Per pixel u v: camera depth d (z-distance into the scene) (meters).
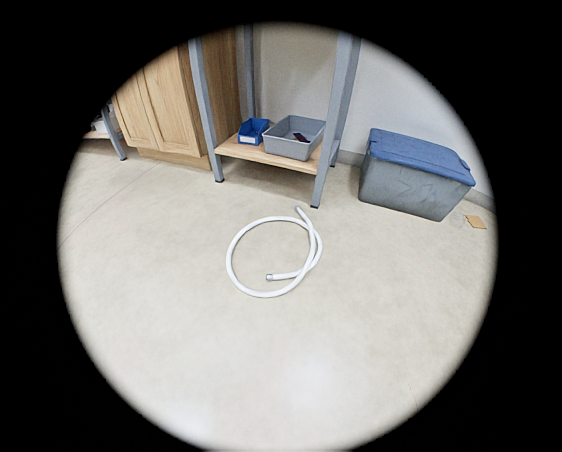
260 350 0.490
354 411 0.399
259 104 1.055
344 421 0.386
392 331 0.521
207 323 0.531
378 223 0.804
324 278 0.631
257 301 0.577
